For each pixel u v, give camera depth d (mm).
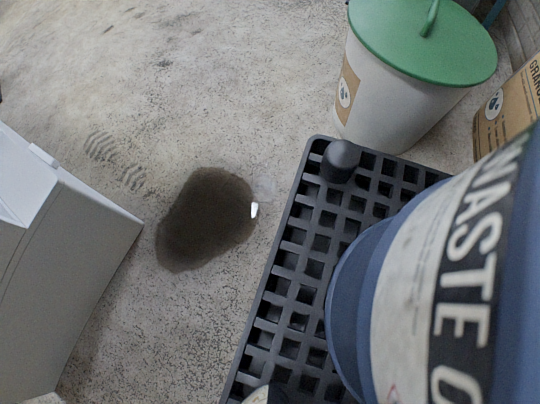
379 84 449
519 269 80
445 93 408
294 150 680
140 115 727
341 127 662
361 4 433
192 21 861
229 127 706
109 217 488
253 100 734
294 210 560
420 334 144
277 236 482
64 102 758
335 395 487
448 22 422
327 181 512
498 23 892
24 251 326
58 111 747
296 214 609
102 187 654
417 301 158
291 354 516
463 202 155
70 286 452
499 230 106
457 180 201
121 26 874
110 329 540
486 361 87
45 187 340
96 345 527
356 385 289
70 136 712
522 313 71
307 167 579
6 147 368
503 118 552
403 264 200
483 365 88
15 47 913
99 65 806
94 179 663
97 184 658
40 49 874
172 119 719
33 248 341
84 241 447
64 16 945
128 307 557
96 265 506
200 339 536
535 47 655
